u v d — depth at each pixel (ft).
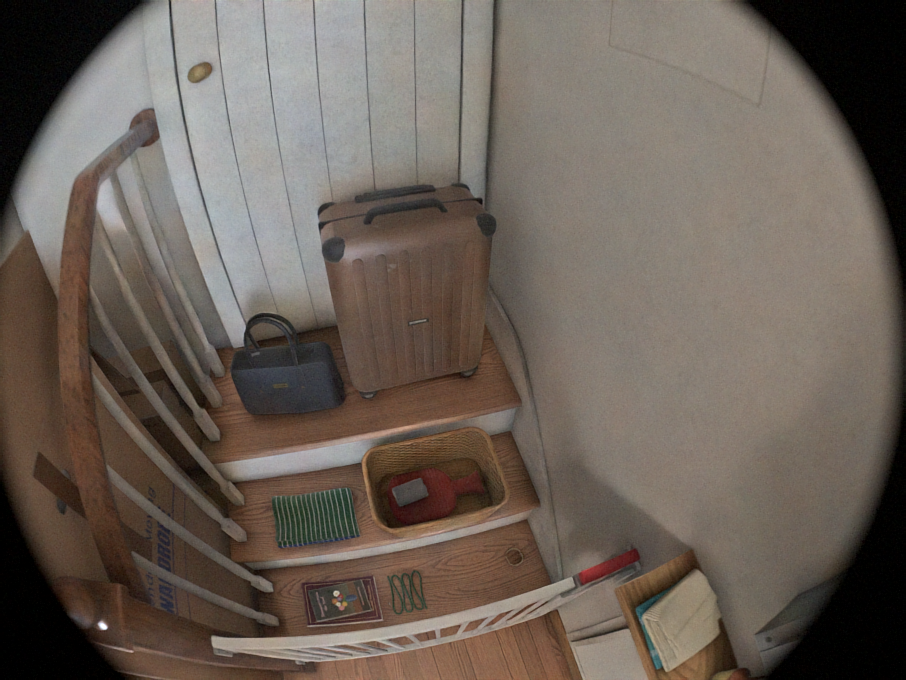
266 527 3.593
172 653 1.364
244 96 2.569
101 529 1.408
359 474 4.063
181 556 2.534
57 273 2.904
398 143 3.289
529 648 3.772
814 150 0.763
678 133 1.392
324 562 3.932
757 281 1.208
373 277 2.879
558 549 3.638
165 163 2.742
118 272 2.103
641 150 1.671
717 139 1.191
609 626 2.648
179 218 3.166
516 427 4.227
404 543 3.938
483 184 3.769
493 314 4.301
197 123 2.576
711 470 1.595
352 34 2.458
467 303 3.303
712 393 1.564
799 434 1.065
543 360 3.408
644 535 2.197
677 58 1.192
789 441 1.117
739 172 1.145
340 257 2.682
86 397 1.515
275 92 2.639
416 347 3.503
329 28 2.366
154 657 1.508
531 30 2.189
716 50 0.972
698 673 1.210
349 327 3.154
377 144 3.246
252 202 3.282
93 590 1.139
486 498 3.883
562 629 3.697
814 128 0.722
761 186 1.061
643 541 2.208
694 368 1.669
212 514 2.949
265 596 3.599
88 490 1.424
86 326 1.593
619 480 2.465
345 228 2.764
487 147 3.563
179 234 3.276
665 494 1.975
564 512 3.431
